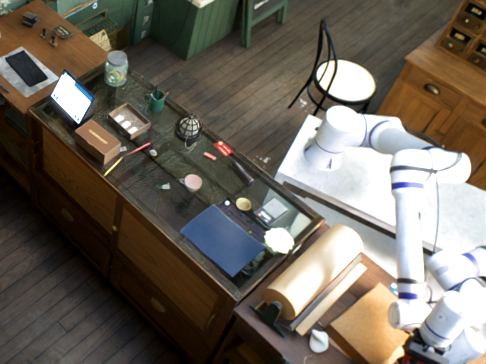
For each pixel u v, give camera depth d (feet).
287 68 15.673
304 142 10.505
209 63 15.681
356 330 7.975
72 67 11.133
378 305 8.199
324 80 13.322
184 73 15.424
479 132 11.893
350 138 9.620
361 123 9.585
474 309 6.399
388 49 16.261
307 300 7.921
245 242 8.803
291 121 14.562
